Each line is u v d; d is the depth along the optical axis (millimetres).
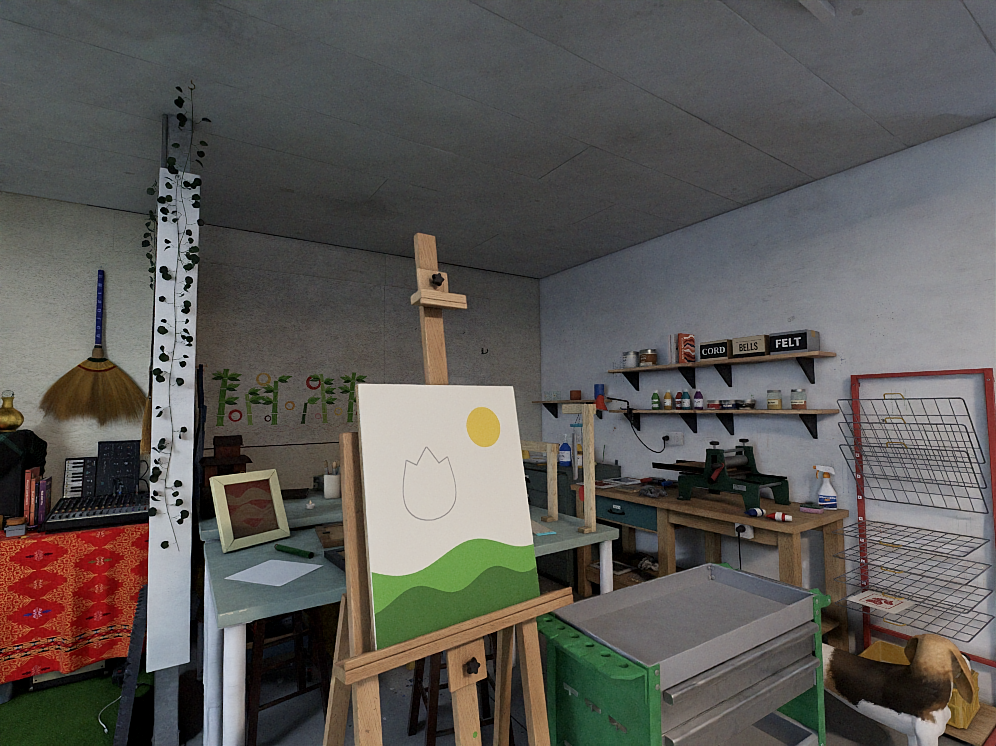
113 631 2352
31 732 1969
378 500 946
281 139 2201
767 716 1463
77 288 2822
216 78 1783
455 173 2552
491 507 1097
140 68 1720
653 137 2227
